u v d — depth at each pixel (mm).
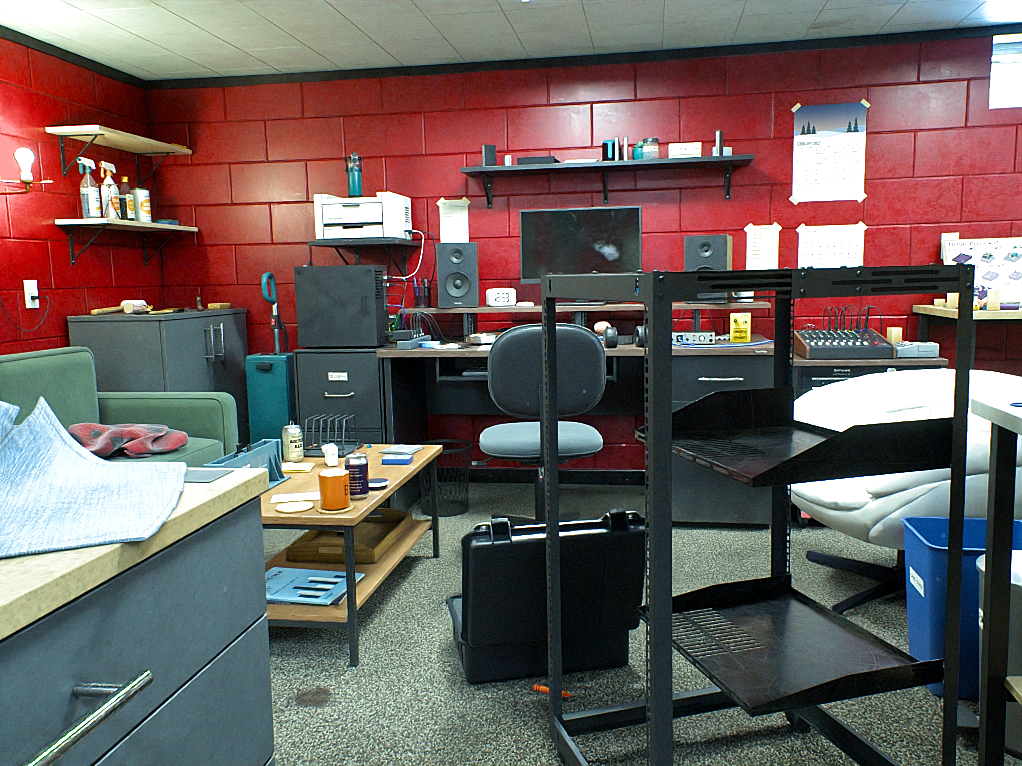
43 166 3574
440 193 4125
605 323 3562
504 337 2786
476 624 2041
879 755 1673
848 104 3787
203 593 747
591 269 3766
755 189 3894
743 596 1887
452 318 4194
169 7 3151
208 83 4230
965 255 3728
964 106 3718
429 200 4137
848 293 1319
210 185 4304
